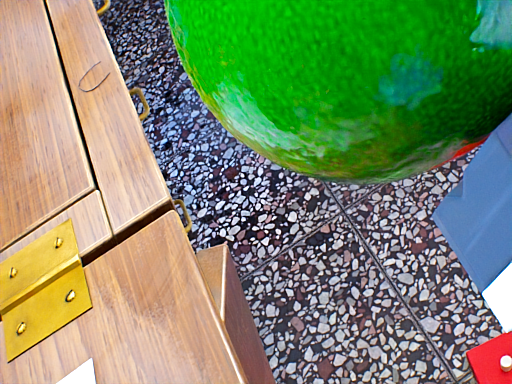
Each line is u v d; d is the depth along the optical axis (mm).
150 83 1930
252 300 1354
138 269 324
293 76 83
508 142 73
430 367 1147
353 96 82
